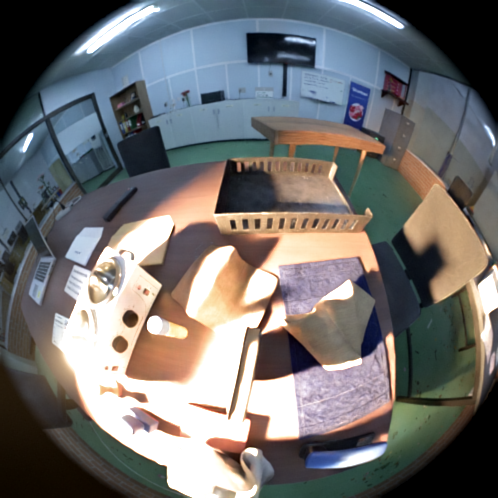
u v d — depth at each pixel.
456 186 0.702
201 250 0.319
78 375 0.129
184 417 0.135
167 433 0.116
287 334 0.226
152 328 0.155
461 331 0.491
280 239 0.329
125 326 0.181
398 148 1.913
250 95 2.103
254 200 0.396
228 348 0.216
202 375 0.190
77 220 0.446
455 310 0.665
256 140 2.660
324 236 0.331
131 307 0.194
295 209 0.374
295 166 0.442
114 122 1.828
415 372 0.527
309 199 0.397
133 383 0.163
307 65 1.368
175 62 1.273
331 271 0.279
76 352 0.102
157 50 0.876
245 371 0.083
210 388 0.178
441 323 0.667
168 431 0.119
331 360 0.160
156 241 0.331
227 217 0.289
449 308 0.711
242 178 0.459
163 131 2.313
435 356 0.518
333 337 0.167
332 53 1.019
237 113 2.150
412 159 1.779
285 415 0.150
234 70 1.626
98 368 0.112
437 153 1.748
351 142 0.908
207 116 2.173
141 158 0.921
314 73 1.516
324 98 1.938
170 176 0.515
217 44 1.077
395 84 0.998
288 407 0.158
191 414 0.139
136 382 0.166
